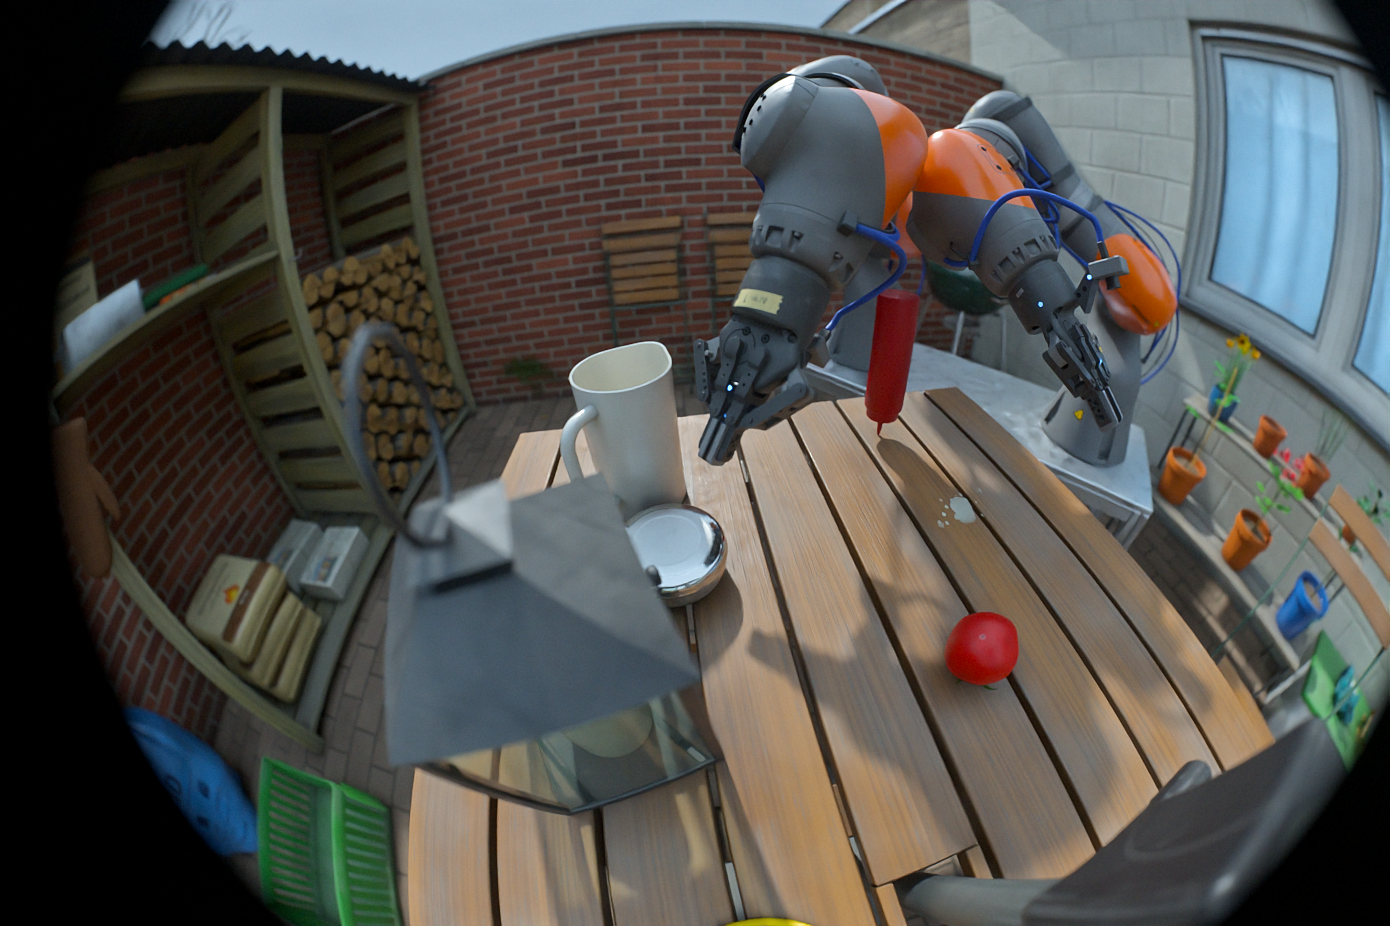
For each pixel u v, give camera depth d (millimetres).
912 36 2256
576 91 1416
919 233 431
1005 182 329
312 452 1004
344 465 1002
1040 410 837
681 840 157
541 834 141
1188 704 147
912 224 439
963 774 184
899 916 93
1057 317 317
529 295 1864
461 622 102
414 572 97
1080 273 1550
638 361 445
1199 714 130
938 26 1935
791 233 292
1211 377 892
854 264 312
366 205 1295
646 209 1787
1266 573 531
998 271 351
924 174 383
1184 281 986
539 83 1347
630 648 119
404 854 247
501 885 92
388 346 1316
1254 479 670
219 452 592
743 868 140
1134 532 544
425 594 102
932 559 375
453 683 91
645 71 1438
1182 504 825
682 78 1490
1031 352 2004
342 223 1340
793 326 309
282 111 531
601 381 429
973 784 174
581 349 2072
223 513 563
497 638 104
